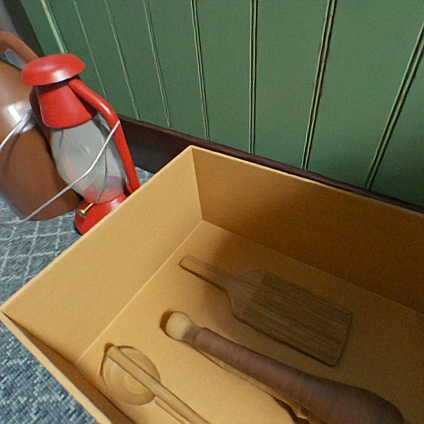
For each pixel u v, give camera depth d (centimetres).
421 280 29.5
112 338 33.8
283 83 30.5
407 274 30.1
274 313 33.0
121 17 38.0
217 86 35.9
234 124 38.0
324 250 34.9
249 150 39.3
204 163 37.4
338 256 34.2
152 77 41.6
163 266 40.6
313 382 22.3
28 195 45.8
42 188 45.8
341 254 33.7
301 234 35.5
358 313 33.1
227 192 38.4
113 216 29.5
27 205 47.2
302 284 36.5
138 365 30.8
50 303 26.5
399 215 26.4
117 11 37.8
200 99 38.8
